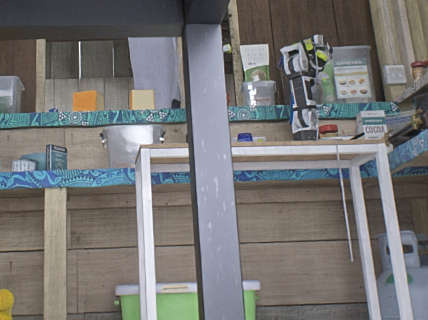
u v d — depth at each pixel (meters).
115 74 6.902
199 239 0.861
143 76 3.848
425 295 2.704
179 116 3.356
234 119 3.353
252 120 3.388
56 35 0.979
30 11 0.954
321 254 3.194
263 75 3.581
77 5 0.960
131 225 3.229
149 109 3.370
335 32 3.910
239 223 3.238
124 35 0.988
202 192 0.880
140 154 2.508
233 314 0.832
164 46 3.920
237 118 3.356
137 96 3.455
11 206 3.202
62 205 2.800
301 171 2.835
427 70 3.198
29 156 3.090
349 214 3.258
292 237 3.219
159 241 3.206
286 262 3.181
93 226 3.225
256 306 3.140
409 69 3.409
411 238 2.833
